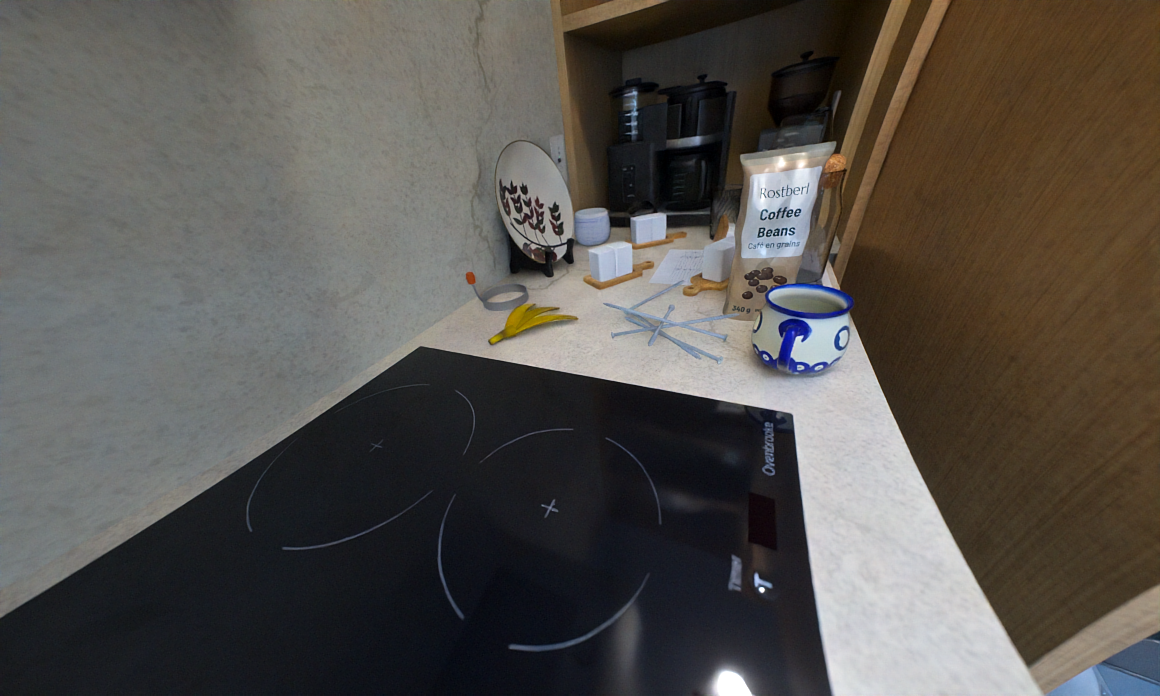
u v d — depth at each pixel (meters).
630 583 0.240
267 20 0.397
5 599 0.309
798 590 0.229
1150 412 0.304
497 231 0.767
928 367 0.503
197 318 0.368
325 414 0.440
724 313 0.542
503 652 0.218
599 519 0.281
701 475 0.304
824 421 0.346
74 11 0.310
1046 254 0.374
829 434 0.332
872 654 0.208
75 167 0.310
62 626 0.279
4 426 0.302
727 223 0.741
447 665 0.217
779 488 0.287
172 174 0.347
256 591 0.271
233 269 0.386
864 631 0.215
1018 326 0.391
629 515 0.281
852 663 0.205
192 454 0.381
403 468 0.350
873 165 0.663
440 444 0.372
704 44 1.113
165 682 0.238
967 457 0.439
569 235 0.843
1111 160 0.342
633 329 0.539
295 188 0.426
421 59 0.556
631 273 0.709
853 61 0.835
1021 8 0.453
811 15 1.006
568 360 0.487
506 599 0.241
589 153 1.078
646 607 0.228
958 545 0.453
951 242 0.484
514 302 0.652
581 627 0.223
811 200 0.427
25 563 0.322
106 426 0.335
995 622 0.218
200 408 0.380
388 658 0.225
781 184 0.423
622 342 0.511
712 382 0.413
